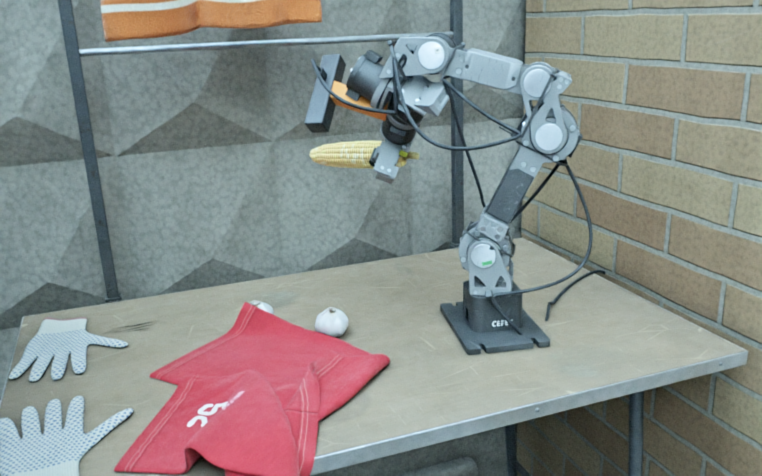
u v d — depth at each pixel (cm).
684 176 114.5
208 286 145.8
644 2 117.3
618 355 103.4
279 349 108.2
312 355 105.9
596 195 136.6
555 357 103.5
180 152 137.5
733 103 103.4
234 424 83.7
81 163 131.7
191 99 132.4
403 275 138.3
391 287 132.4
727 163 106.0
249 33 135.5
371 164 116.0
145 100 131.3
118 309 127.0
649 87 119.0
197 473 80.0
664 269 121.9
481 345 106.6
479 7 150.2
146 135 133.2
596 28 129.6
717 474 117.0
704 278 113.5
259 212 145.4
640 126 122.4
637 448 114.0
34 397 97.8
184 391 96.7
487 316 109.2
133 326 119.6
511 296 108.8
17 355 110.6
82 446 85.2
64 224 131.9
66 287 134.1
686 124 112.5
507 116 160.6
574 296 125.1
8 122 123.0
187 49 124.3
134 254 139.5
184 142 136.8
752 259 104.2
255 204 144.4
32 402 96.5
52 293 133.8
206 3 108.5
